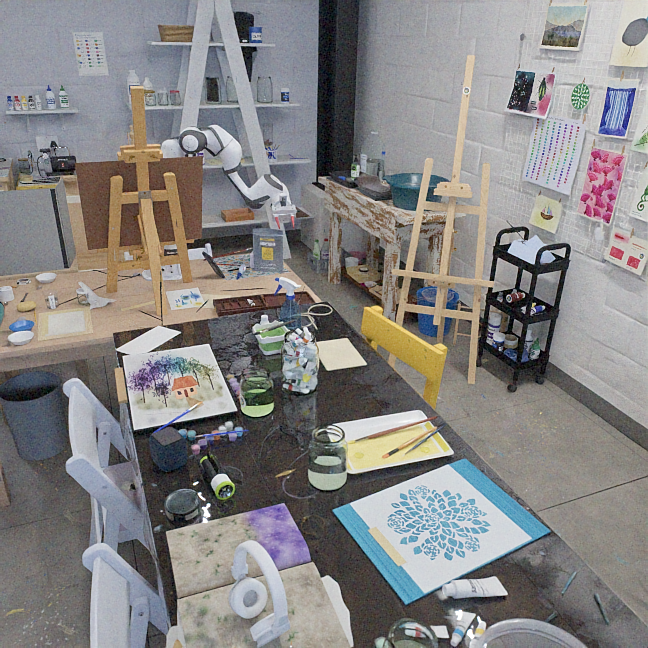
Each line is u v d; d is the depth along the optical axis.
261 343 2.181
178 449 1.593
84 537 2.389
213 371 2.052
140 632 1.467
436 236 4.033
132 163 2.370
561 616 1.244
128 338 2.289
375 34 4.853
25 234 2.830
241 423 1.818
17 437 2.741
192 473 1.611
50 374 2.855
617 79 2.776
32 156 4.602
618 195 2.898
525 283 3.616
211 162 4.848
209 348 2.197
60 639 1.993
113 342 2.419
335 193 4.414
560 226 3.280
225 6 4.287
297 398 1.948
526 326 3.252
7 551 2.317
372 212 3.990
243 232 5.517
